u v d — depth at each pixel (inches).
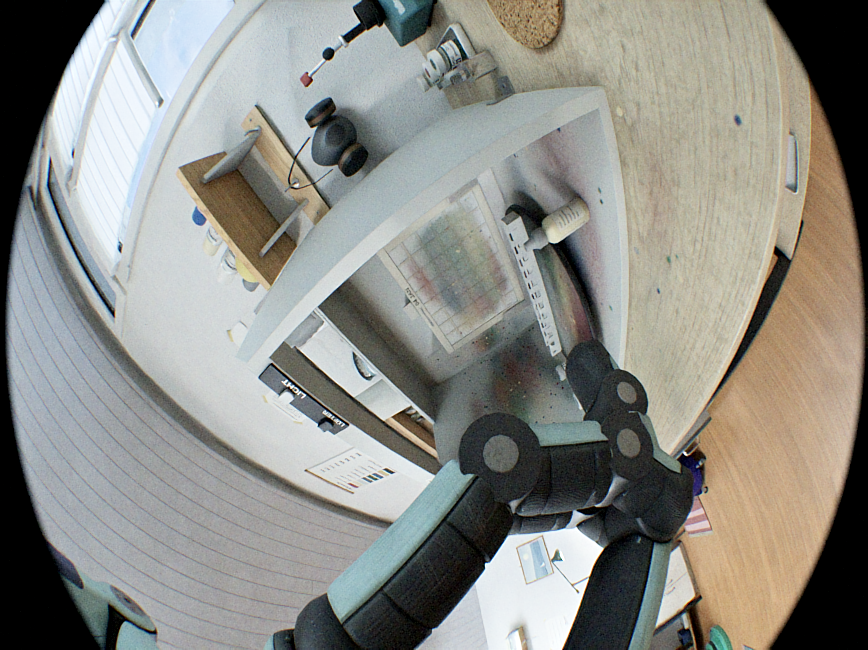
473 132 6.79
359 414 15.35
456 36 8.86
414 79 17.58
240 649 16.04
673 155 3.27
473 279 23.61
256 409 37.38
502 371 28.25
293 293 7.67
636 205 5.66
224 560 26.83
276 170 18.98
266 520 41.83
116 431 16.11
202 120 13.41
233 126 15.36
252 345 8.00
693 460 36.96
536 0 3.49
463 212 19.84
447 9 7.52
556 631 65.43
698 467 34.57
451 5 7.01
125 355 23.51
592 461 2.11
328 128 16.46
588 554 82.37
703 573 27.28
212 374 31.26
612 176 5.64
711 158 2.20
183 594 14.10
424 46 13.66
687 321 5.11
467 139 6.51
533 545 100.87
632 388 3.21
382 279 23.06
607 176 5.88
